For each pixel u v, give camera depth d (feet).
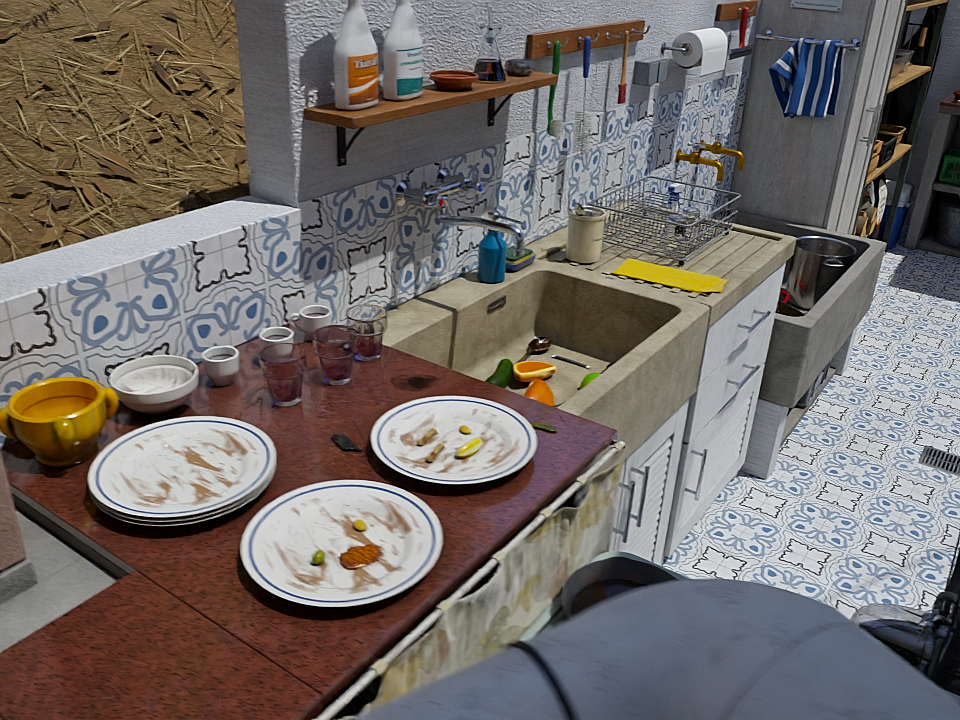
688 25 9.807
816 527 9.161
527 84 6.643
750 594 1.356
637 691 1.291
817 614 1.301
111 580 3.713
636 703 1.284
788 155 12.006
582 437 4.652
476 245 7.483
